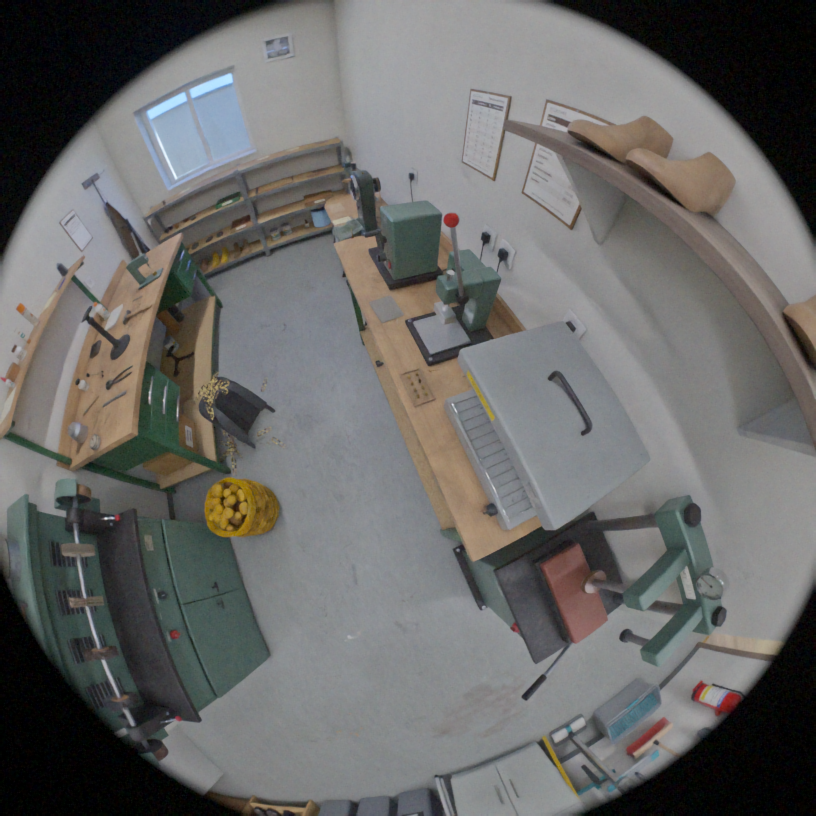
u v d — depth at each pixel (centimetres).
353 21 56.0
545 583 69.2
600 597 63.3
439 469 79.3
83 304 90.5
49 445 59.8
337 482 162.8
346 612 131.5
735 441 32.2
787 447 14.0
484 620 130.1
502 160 62.5
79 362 87.0
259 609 127.9
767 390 23.3
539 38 20.4
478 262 81.0
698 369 38.3
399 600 135.5
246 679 105.4
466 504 75.3
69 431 67.8
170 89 62.7
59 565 39.1
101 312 102.9
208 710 87.2
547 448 49.0
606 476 46.6
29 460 45.3
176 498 152.1
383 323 100.8
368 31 57.6
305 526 151.3
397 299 106.2
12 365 35.4
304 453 169.6
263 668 110.9
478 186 80.0
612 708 85.4
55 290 61.5
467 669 117.0
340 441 173.4
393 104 92.5
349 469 166.3
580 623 60.2
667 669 96.4
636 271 44.6
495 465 72.9
